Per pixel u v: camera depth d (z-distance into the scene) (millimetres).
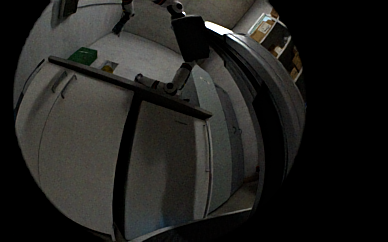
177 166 353
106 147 266
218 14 1317
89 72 366
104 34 1523
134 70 1370
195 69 1219
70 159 168
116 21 1638
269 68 79
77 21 543
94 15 786
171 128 449
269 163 65
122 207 192
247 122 1018
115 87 408
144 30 2084
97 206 110
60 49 547
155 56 1883
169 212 197
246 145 887
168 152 375
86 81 346
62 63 292
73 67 329
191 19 325
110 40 1557
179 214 195
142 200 211
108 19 1261
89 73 372
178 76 632
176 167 348
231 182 510
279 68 60
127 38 1873
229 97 1534
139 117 408
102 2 682
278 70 61
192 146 445
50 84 222
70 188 97
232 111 1261
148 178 279
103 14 983
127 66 1351
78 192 108
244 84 211
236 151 790
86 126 264
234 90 1442
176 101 506
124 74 1241
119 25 534
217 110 925
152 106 468
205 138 516
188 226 83
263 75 101
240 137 1009
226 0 822
